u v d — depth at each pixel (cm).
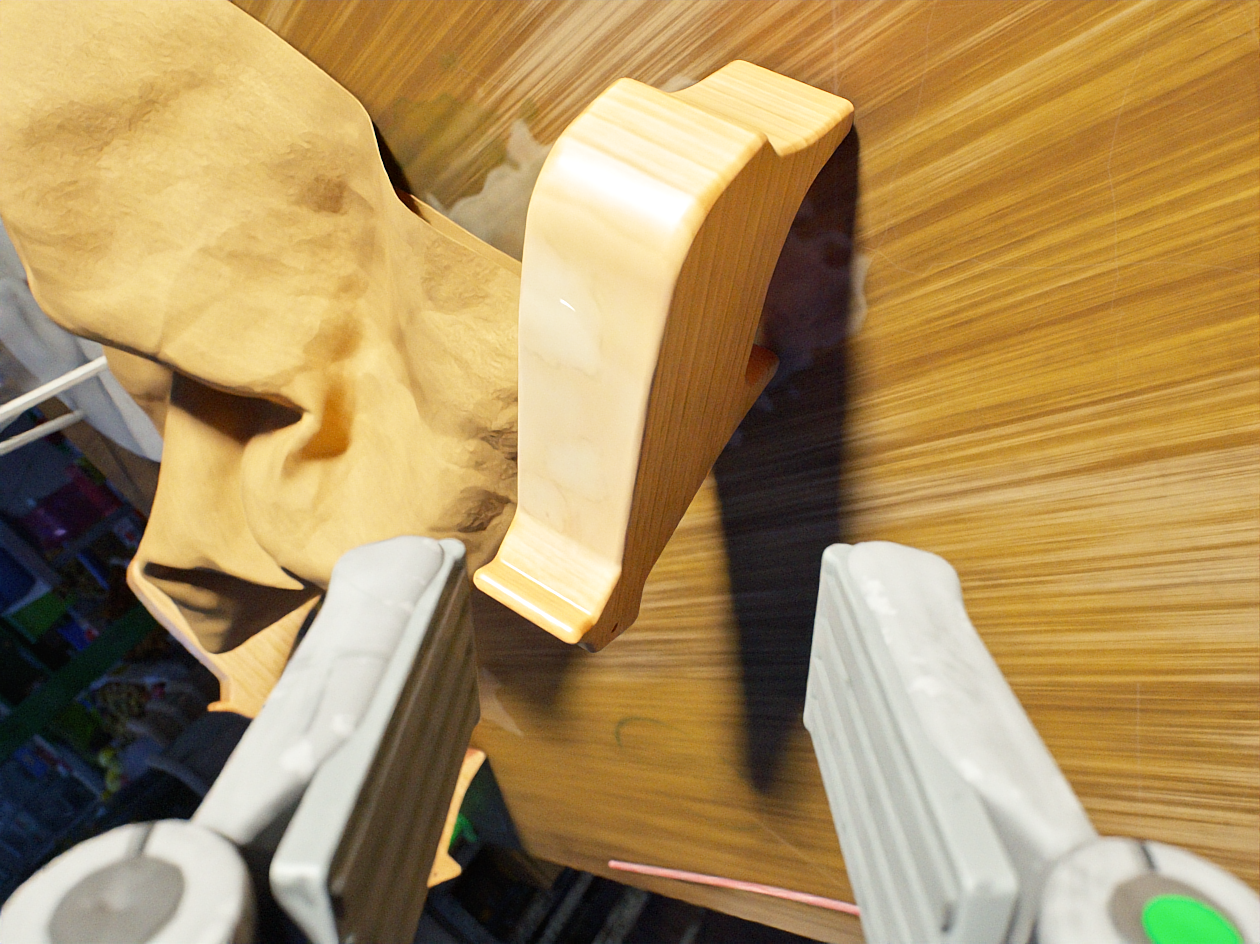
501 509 26.8
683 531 27.5
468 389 23.6
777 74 15.9
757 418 22.5
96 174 25.3
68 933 5.2
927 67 14.8
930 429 19.8
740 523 25.7
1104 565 19.6
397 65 21.3
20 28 23.7
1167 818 24.0
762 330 20.5
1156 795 23.6
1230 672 19.6
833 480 22.5
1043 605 21.4
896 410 19.9
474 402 23.8
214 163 25.5
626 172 11.8
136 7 23.5
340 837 6.1
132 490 59.5
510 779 55.4
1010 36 13.8
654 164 11.8
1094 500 18.6
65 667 179.3
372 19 20.8
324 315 27.2
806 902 41.2
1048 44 13.6
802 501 23.6
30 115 24.0
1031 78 14.1
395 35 20.7
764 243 14.6
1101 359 16.5
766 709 32.0
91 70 24.1
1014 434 18.6
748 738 34.3
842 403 20.7
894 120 15.7
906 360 18.9
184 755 206.6
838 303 18.9
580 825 53.7
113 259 26.0
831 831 35.6
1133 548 18.9
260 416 34.1
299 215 26.0
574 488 15.8
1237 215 13.7
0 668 720.2
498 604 38.8
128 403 47.0
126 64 24.2
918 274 17.4
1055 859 6.0
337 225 26.1
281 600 39.8
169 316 26.2
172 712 241.0
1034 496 19.4
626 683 37.0
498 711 48.1
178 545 33.0
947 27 14.3
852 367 19.8
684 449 16.6
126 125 25.0
